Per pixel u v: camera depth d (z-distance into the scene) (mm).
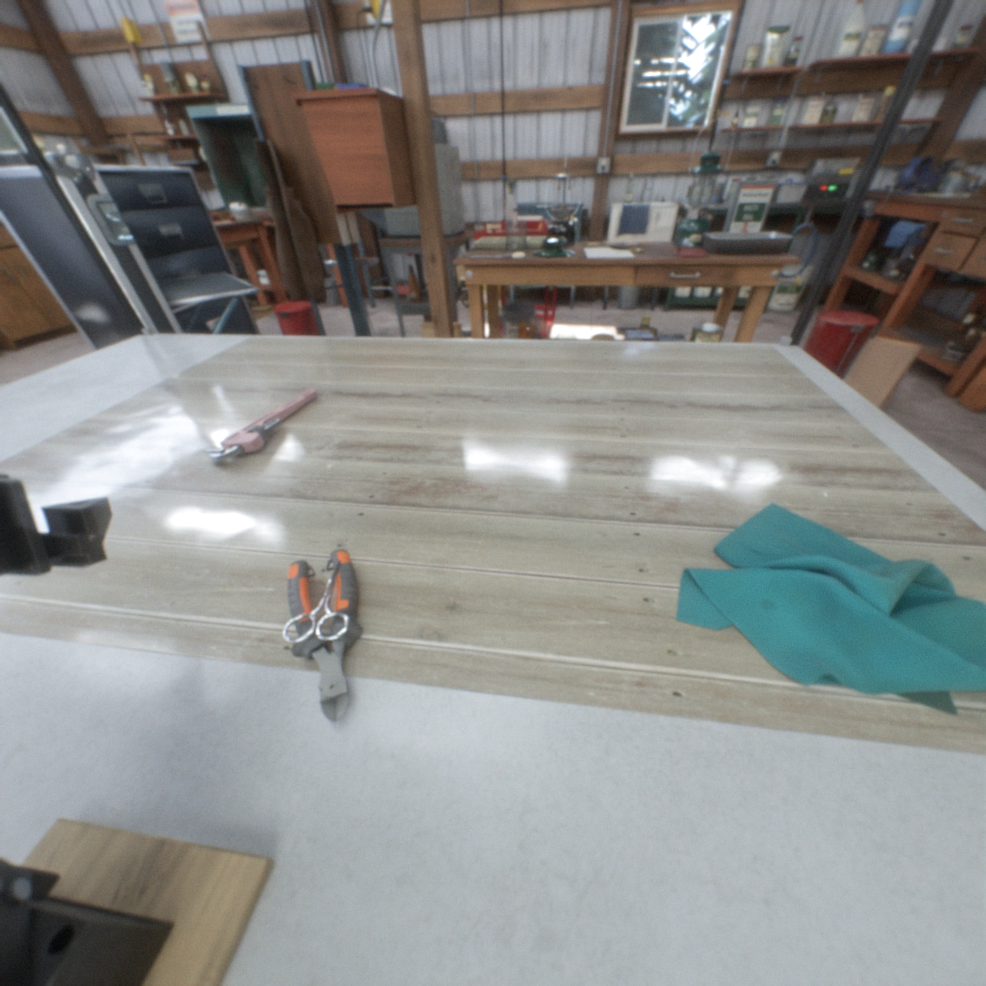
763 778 290
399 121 1583
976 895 241
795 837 264
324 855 263
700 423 698
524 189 4075
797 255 4065
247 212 2885
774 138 3549
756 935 230
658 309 4128
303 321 3022
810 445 633
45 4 3774
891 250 3780
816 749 303
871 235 3310
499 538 489
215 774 301
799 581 374
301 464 630
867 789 283
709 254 1768
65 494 584
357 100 1430
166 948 224
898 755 299
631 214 3586
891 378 2140
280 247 2539
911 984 215
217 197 4586
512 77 3572
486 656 369
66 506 296
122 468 635
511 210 2690
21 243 1663
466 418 736
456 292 3016
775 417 708
